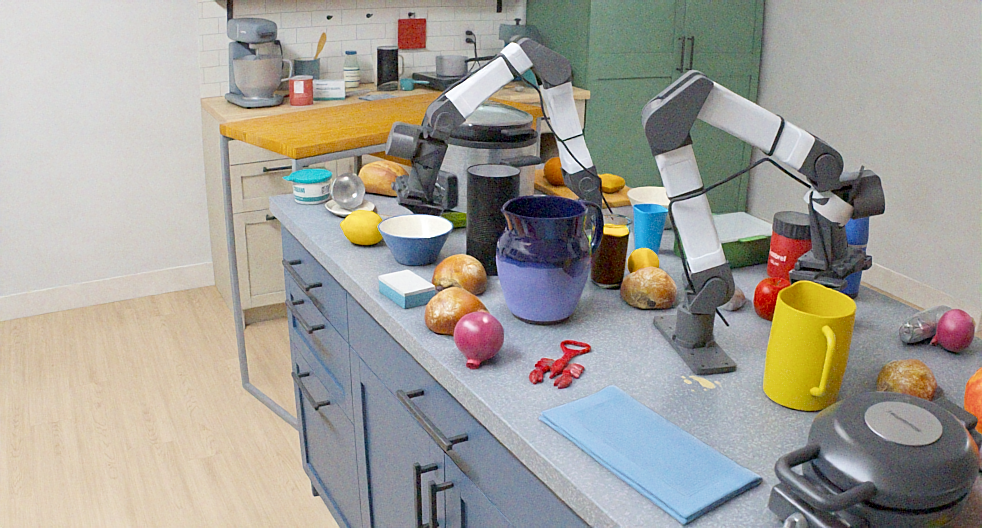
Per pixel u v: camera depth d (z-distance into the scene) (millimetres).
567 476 987
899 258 3975
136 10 3276
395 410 1539
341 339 1765
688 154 1196
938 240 3742
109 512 2186
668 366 1266
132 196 3540
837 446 858
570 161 1785
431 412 1383
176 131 3558
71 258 3463
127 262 3620
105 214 3495
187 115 3562
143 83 3404
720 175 4603
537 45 1660
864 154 4074
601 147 4107
